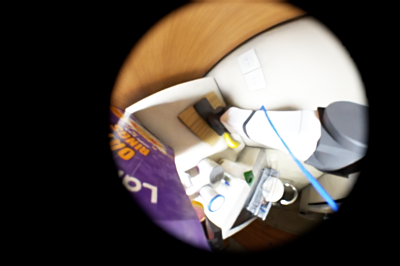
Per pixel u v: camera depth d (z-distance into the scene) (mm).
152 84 133
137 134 61
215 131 324
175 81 225
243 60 228
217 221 170
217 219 179
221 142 377
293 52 137
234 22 80
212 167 216
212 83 331
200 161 258
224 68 294
